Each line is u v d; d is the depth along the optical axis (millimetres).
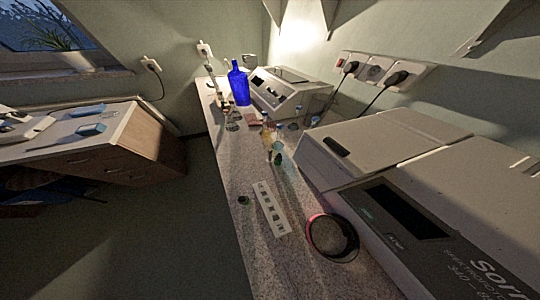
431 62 305
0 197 849
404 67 323
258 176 360
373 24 370
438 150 222
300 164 354
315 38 555
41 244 844
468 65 265
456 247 154
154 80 949
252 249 243
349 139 247
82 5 597
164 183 1170
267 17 791
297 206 301
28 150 550
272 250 242
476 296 141
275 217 281
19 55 750
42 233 888
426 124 276
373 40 384
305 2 528
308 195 320
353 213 232
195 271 755
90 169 725
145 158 799
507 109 248
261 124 530
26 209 934
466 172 187
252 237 257
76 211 993
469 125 294
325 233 262
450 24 264
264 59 1053
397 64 332
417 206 181
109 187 1139
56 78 745
